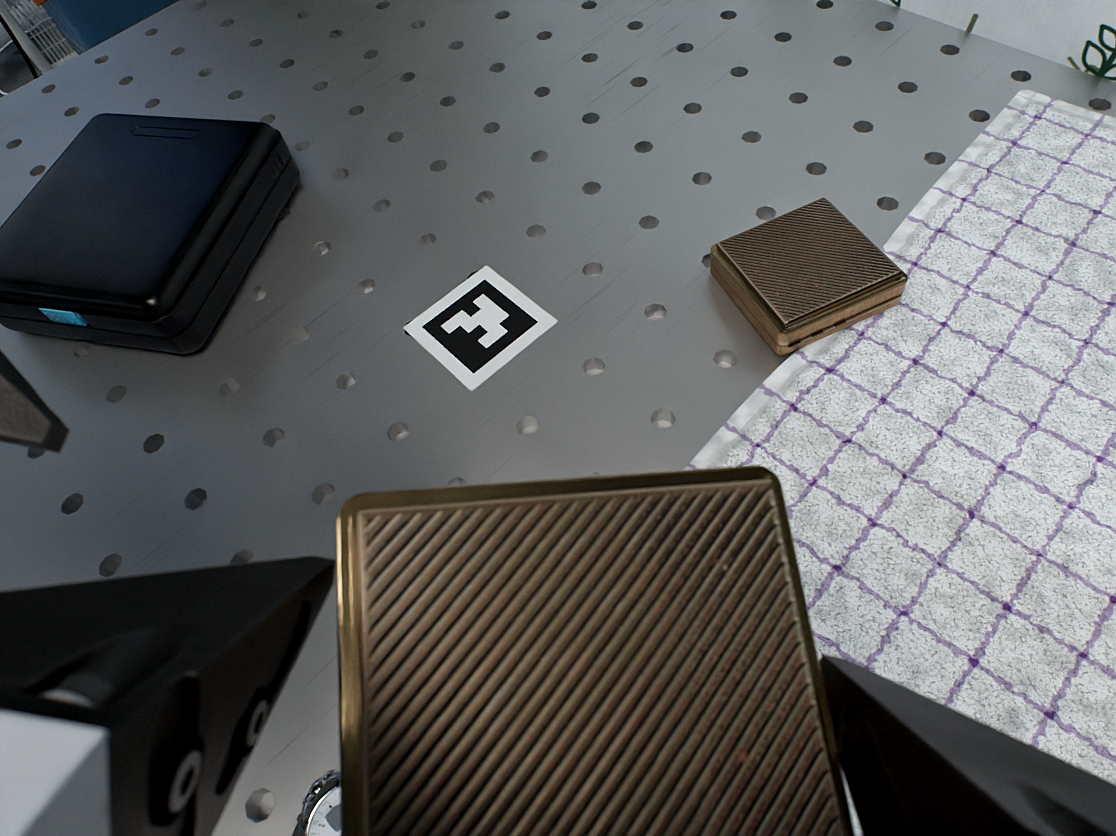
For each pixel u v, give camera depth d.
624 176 0.470
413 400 0.398
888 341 0.376
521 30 0.572
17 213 0.448
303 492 0.376
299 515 0.369
